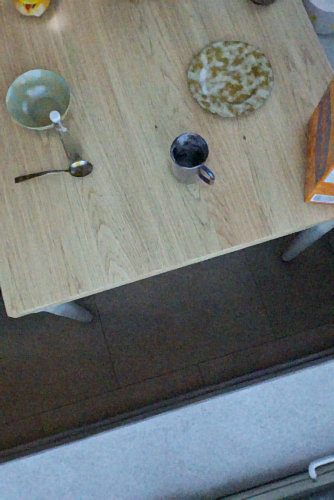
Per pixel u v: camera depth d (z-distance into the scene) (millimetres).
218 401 993
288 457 965
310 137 1072
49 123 1128
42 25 1193
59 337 1783
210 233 1063
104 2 1200
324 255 1812
